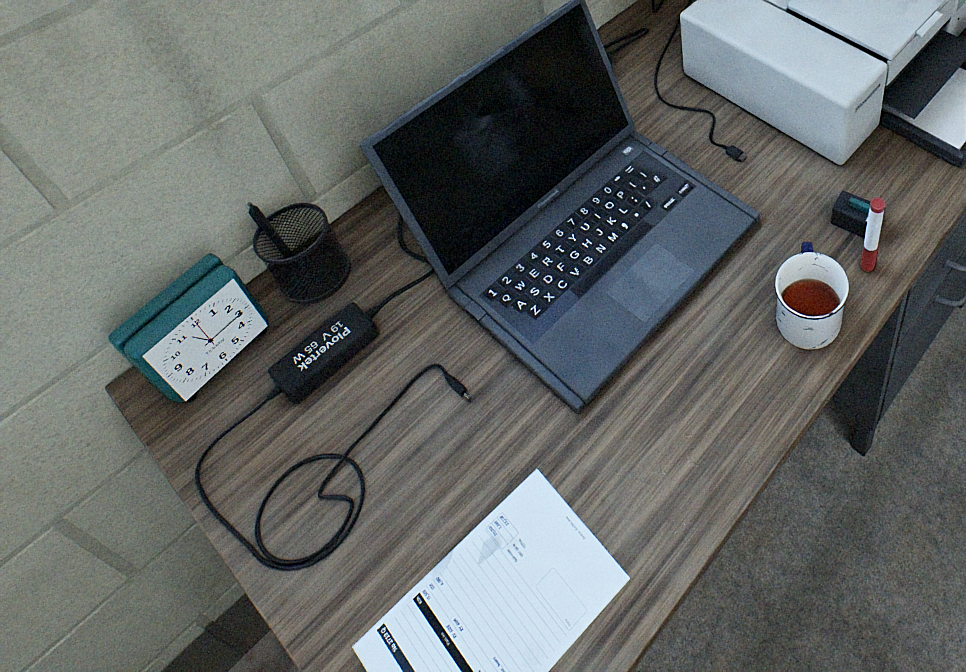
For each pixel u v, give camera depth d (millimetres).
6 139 792
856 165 1210
